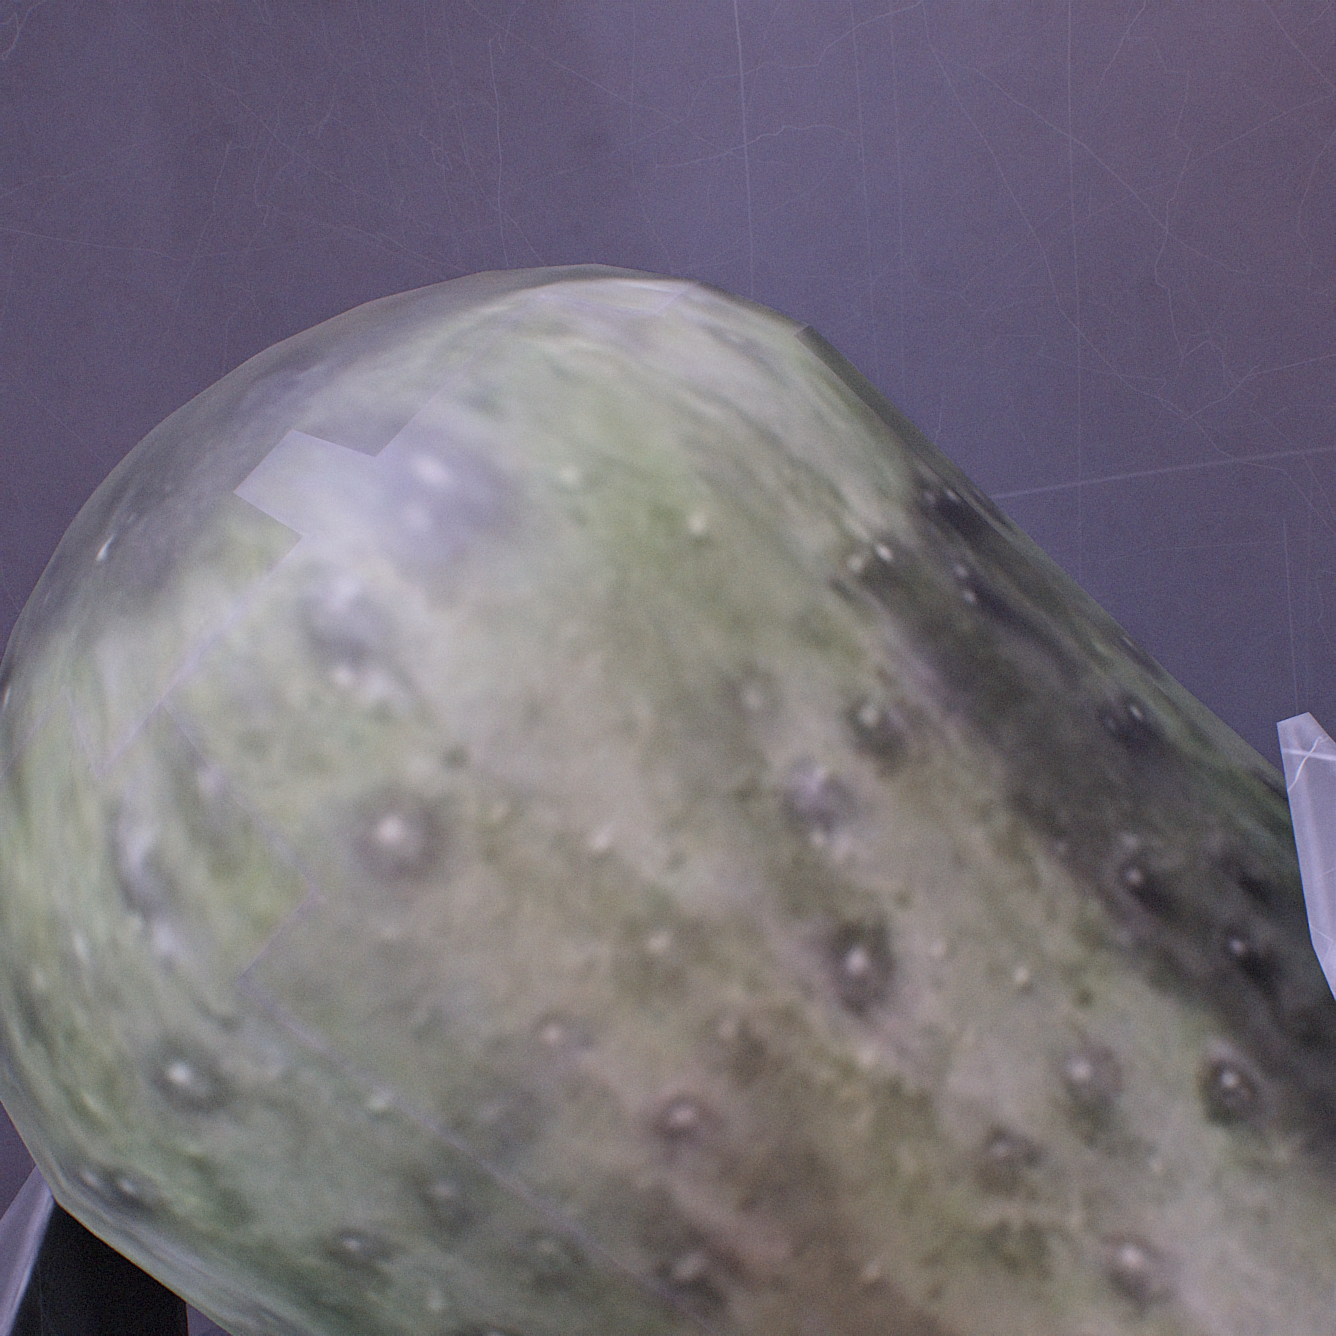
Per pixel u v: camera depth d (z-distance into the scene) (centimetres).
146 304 48.7
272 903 12.1
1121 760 13.5
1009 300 44.9
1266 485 44.7
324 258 47.7
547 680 12.2
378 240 47.4
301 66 46.9
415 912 12.1
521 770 12.1
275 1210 12.7
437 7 46.0
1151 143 43.7
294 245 47.8
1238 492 44.8
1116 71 43.6
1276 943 13.3
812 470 13.3
